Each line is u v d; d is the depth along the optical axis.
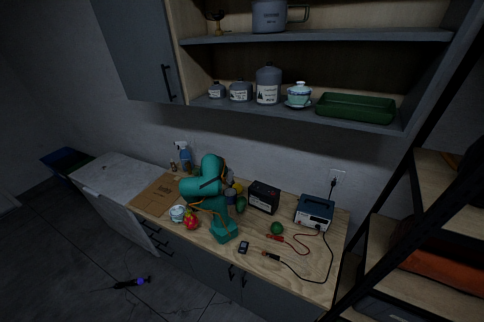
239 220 1.174
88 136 2.420
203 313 1.624
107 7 0.802
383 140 0.834
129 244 2.196
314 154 1.050
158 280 1.864
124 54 0.927
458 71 0.573
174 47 0.793
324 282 0.865
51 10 1.339
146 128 1.676
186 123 1.393
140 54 0.879
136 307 1.692
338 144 0.949
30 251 2.217
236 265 0.996
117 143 2.130
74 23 1.309
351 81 0.746
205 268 1.378
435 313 0.697
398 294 0.759
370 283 0.772
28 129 2.676
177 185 1.450
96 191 1.591
